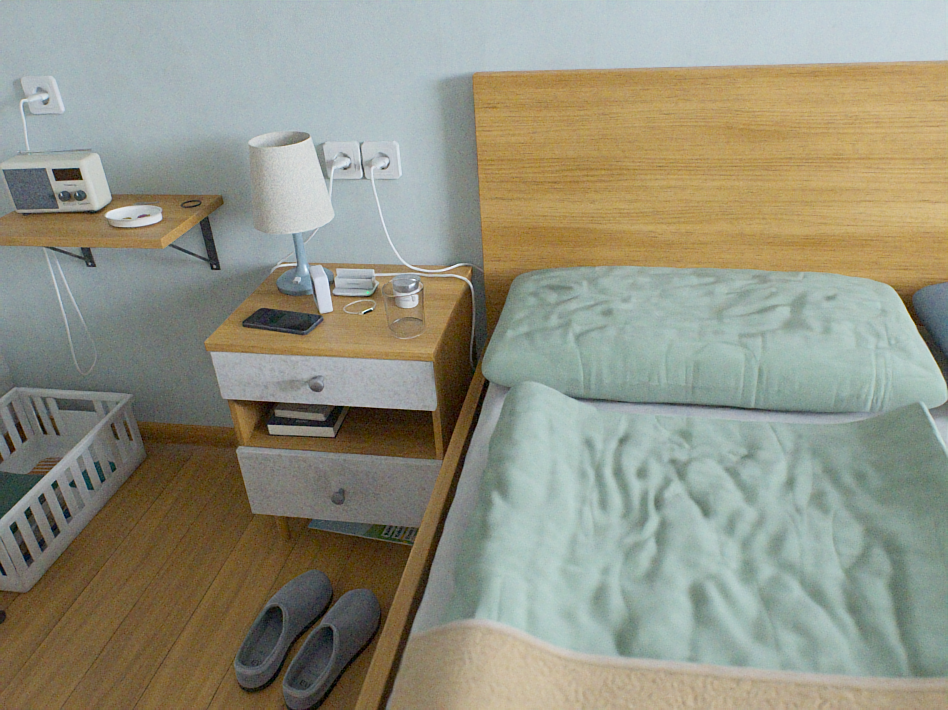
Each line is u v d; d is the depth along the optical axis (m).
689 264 1.646
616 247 1.657
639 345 1.317
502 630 0.771
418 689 0.720
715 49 1.474
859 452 1.067
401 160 1.696
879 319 1.338
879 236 1.546
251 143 1.603
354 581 1.723
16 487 1.893
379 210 1.668
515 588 0.847
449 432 1.632
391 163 1.692
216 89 1.693
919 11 1.384
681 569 0.910
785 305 1.394
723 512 0.986
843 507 0.986
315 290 1.581
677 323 1.355
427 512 1.308
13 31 1.712
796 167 1.510
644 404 1.378
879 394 1.245
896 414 1.094
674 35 1.475
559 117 1.545
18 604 1.721
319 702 1.451
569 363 1.337
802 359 1.265
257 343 1.517
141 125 1.767
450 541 1.123
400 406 1.525
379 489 1.643
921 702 0.715
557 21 1.500
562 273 1.583
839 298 1.392
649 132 1.527
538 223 1.662
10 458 2.122
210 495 2.006
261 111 1.699
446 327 1.548
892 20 1.398
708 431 1.136
